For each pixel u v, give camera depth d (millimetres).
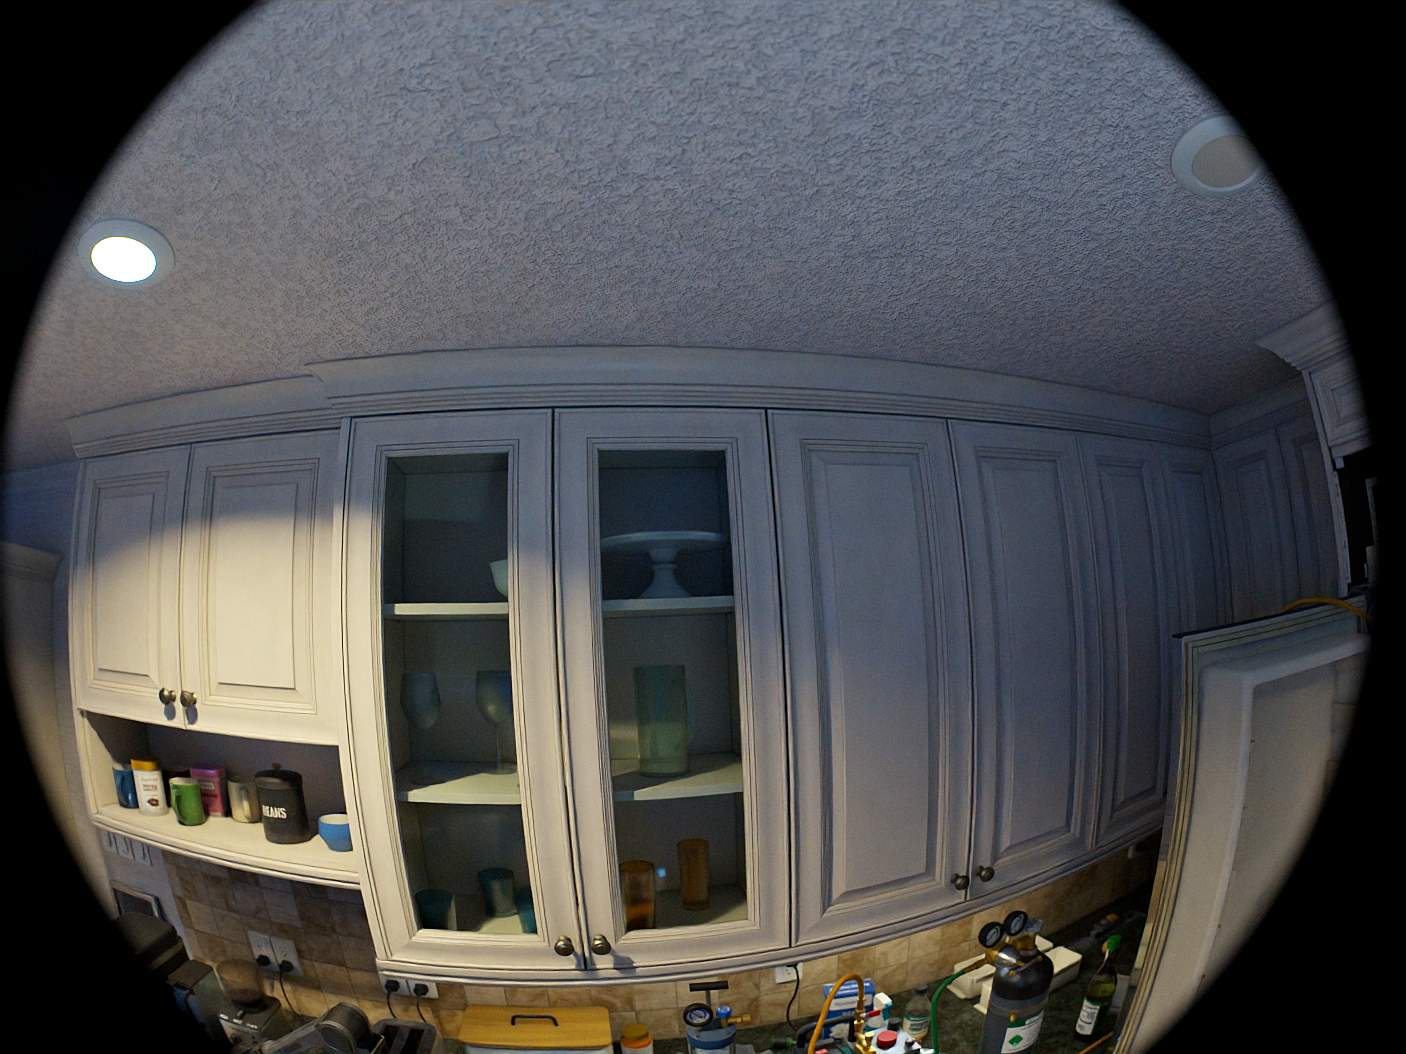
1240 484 1227
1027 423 1186
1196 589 1235
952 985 1232
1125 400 1209
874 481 1108
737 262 773
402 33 334
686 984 1208
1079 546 1172
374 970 1085
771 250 744
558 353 996
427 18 325
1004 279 780
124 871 968
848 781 1012
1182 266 645
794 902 958
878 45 388
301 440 1001
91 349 638
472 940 862
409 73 385
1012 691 1093
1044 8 294
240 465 968
